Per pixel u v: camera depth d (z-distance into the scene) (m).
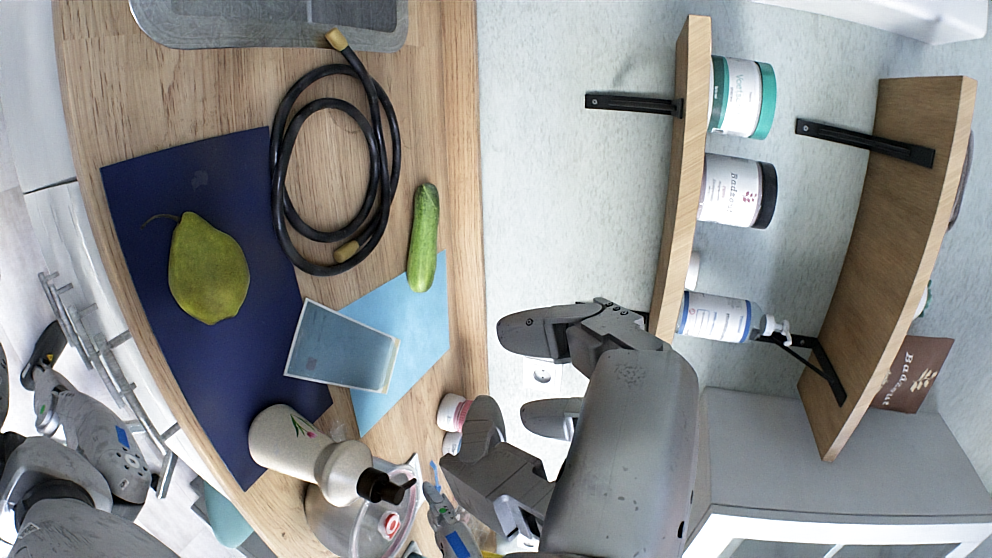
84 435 0.349
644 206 0.611
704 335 0.548
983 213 0.346
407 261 0.608
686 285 0.500
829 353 0.513
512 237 0.724
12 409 0.480
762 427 0.579
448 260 0.741
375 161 0.477
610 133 0.582
